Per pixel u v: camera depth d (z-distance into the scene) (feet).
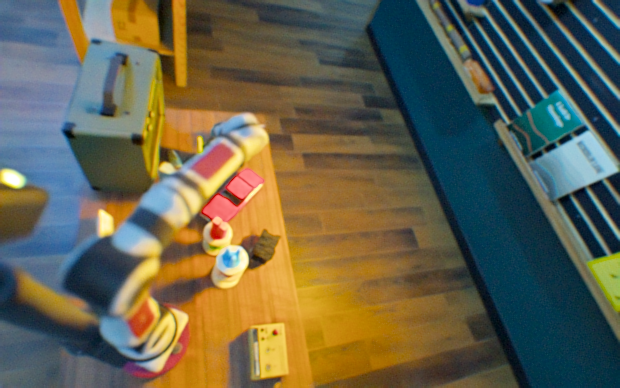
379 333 5.910
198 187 1.275
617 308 4.595
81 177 5.625
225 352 2.801
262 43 8.898
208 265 3.113
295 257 6.128
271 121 7.610
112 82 2.506
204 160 1.379
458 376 5.975
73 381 2.404
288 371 2.880
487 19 6.558
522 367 6.154
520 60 6.003
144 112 2.610
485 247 6.868
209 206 3.242
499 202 6.525
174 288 2.923
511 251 6.324
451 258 7.273
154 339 1.804
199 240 3.204
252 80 8.079
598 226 4.930
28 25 6.821
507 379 6.250
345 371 5.409
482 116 6.819
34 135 5.729
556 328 5.603
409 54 8.891
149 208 1.128
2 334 4.306
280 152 7.243
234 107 7.469
